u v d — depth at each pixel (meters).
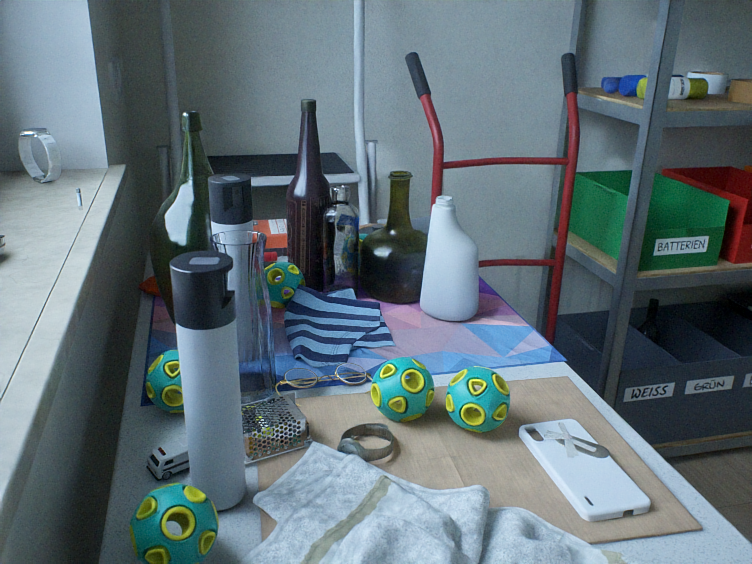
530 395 0.894
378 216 1.932
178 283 0.594
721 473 1.954
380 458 0.754
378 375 0.816
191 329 0.606
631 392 1.856
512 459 0.768
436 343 1.031
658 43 1.505
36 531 0.601
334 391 0.901
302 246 1.163
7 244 0.852
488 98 1.881
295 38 1.707
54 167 1.100
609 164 2.044
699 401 1.928
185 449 0.738
